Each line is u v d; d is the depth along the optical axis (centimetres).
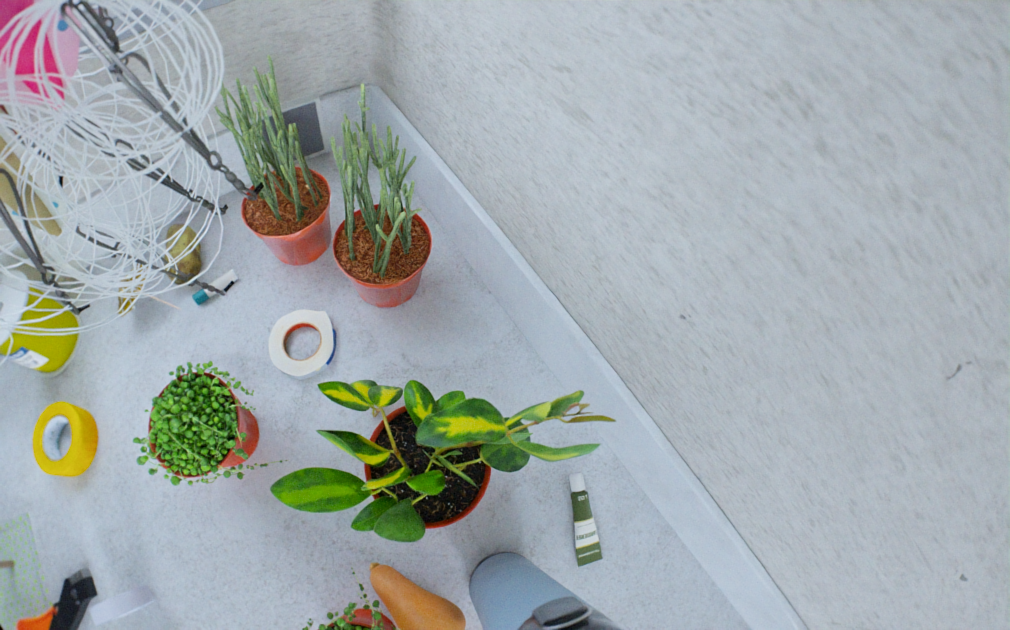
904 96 10.2
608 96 23.7
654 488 41.1
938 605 14.3
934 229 11.4
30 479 23.1
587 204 30.9
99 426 29.8
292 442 36.9
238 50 34.7
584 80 24.5
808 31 12.2
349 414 40.1
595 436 46.0
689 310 27.3
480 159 40.5
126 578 23.7
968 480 12.2
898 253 13.4
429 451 32.7
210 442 25.8
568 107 27.0
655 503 42.6
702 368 28.7
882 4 8.9
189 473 25.9
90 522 24.6
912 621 16.6
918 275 12.8
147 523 27.5
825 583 24.8
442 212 52.2
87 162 29.3
